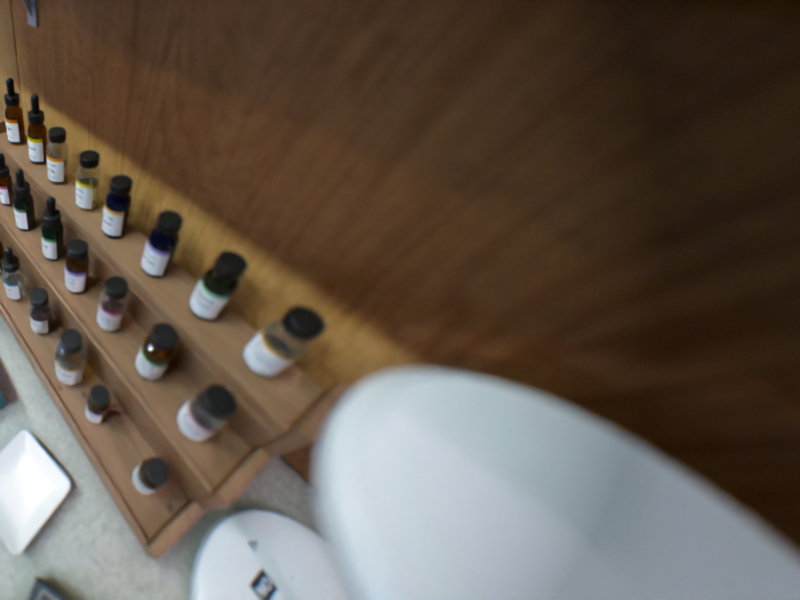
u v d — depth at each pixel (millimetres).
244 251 305
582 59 129
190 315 331
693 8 109
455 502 107
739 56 106
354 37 181
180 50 273
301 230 252
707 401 137
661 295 136
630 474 112
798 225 110
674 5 111
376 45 175
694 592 93
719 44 108
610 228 139
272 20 210
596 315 152
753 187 113
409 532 104
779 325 119
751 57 105
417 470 113
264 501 350
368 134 194
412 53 166
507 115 149
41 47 446
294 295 280
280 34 210
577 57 130
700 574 95
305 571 298
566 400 172
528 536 101
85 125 436
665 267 133
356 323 246
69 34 385
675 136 120
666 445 151
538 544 100
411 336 219
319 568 300
